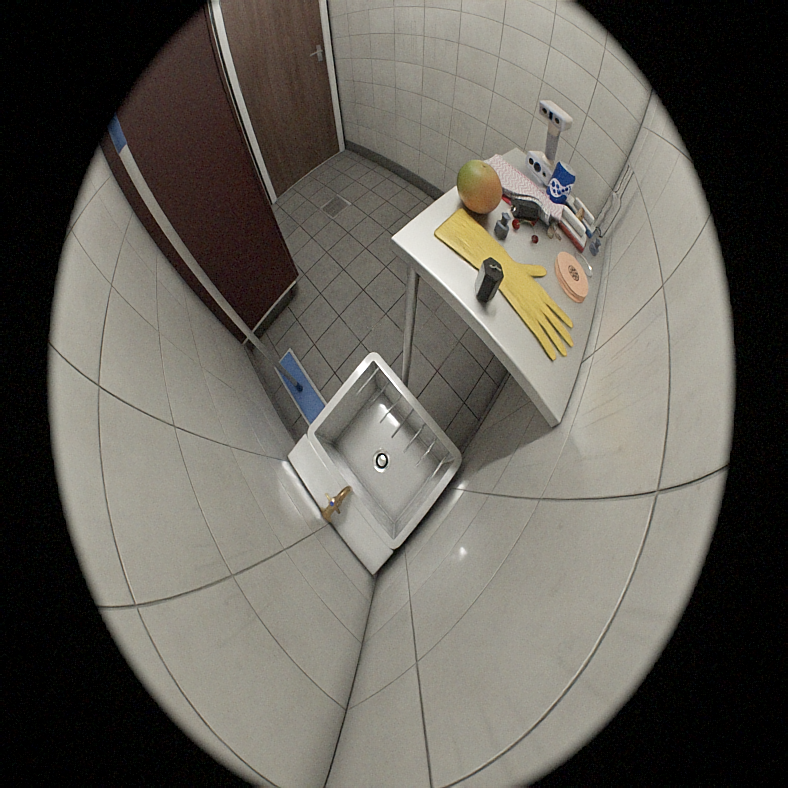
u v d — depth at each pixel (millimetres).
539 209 416
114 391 143
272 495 544
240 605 203
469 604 231
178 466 254
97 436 81
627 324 213
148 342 291
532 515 251
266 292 1172
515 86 591
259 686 118
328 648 280
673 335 91
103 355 125
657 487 70
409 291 531
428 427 881
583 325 370
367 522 784
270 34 538
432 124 1147
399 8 507
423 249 413
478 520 408
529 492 298
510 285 384
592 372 287
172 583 118
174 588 116
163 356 343
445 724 87
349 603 469
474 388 1232
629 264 250
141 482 149
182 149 350
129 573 58
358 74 1118
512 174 475
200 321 700
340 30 785
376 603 525
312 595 379
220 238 745
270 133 1235
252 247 928
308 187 1743
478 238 413
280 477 670
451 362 1273
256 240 924
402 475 1100
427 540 608
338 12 623
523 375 348
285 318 1376
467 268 401
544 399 334
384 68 975
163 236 477
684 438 51
